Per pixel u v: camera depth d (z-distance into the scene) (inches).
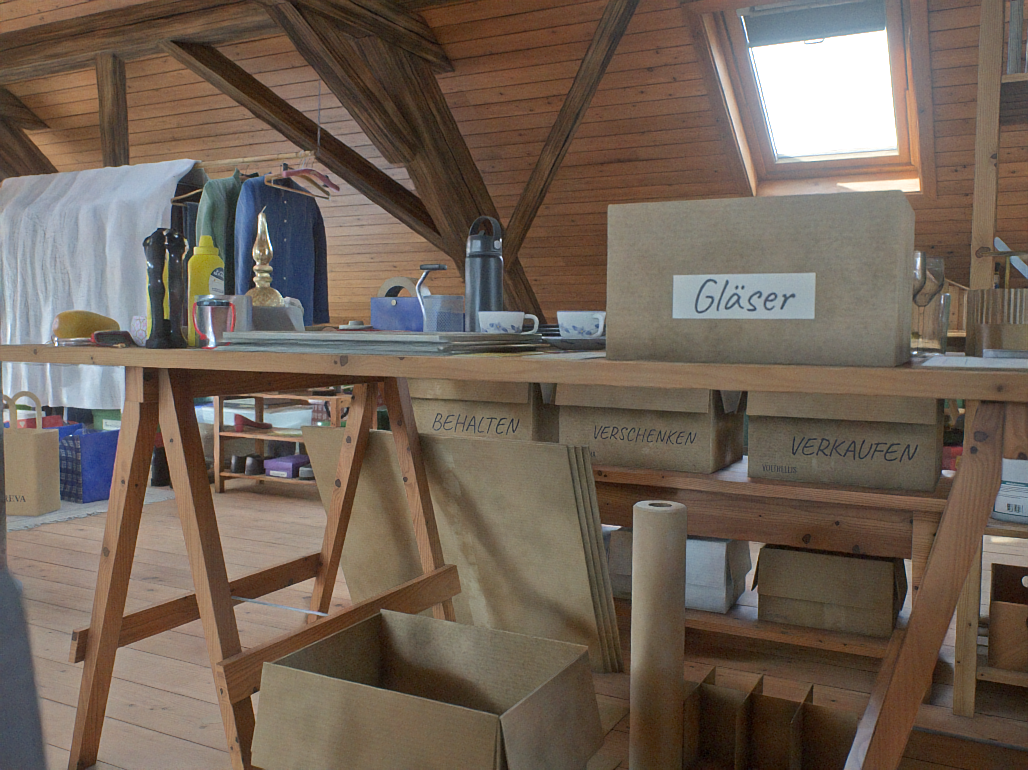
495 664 60.78
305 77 183.60
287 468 165.20
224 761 66.83
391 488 85.67
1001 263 179.28
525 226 180.43
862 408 79.72
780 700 65.34
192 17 171.06
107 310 177.16
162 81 196.62
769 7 147.87
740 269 41.36
